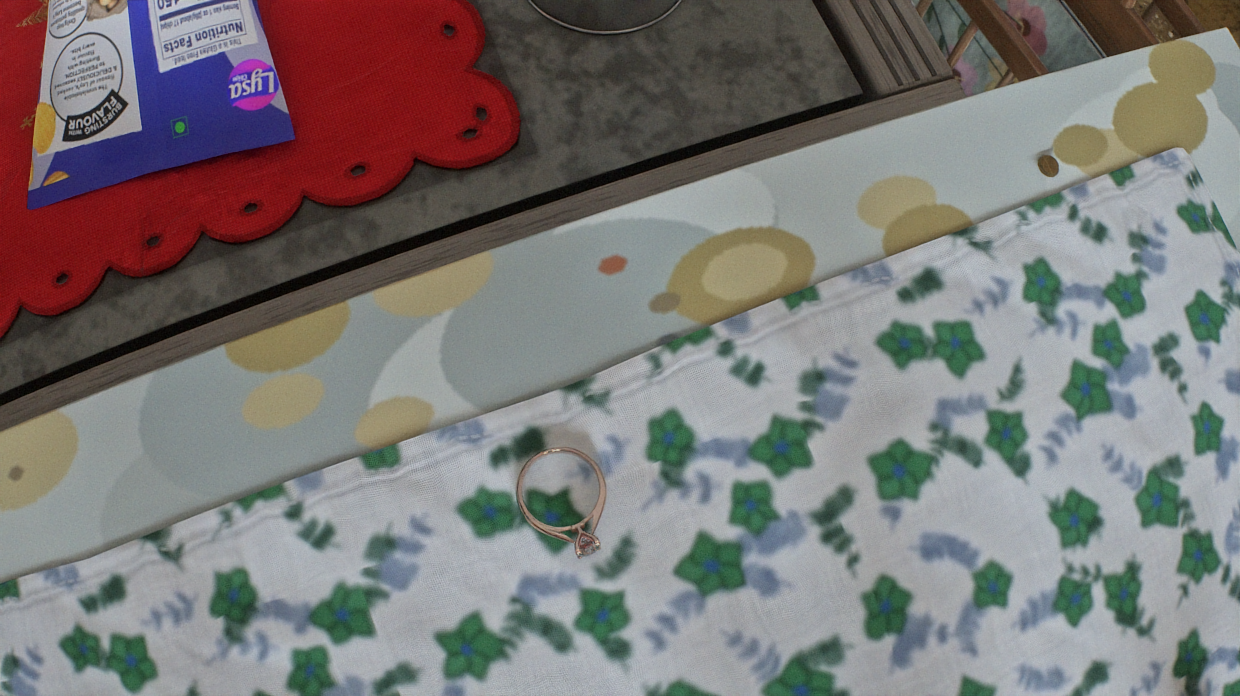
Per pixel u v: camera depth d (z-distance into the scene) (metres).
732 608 0.218
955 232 0.250
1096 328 0.245
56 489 0.215
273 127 0.336
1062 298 0.247
